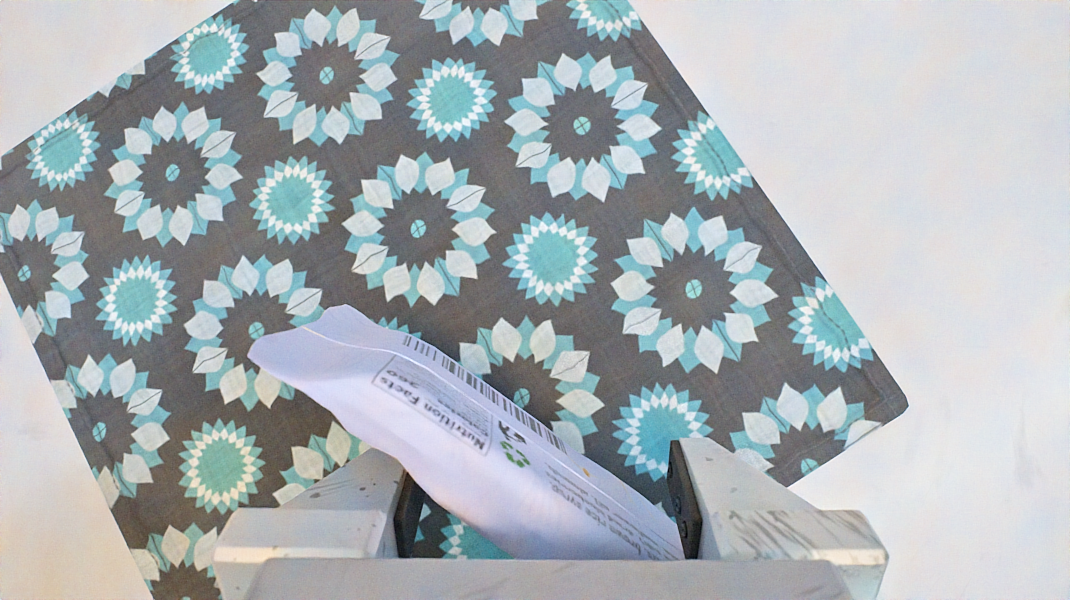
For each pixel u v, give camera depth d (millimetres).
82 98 254
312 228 238
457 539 220
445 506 117
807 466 213
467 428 117
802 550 103
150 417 234
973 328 215
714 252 224
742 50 233
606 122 233
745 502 119
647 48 235
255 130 244
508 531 117
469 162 236
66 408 237
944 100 225
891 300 218
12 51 259
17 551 233
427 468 115
